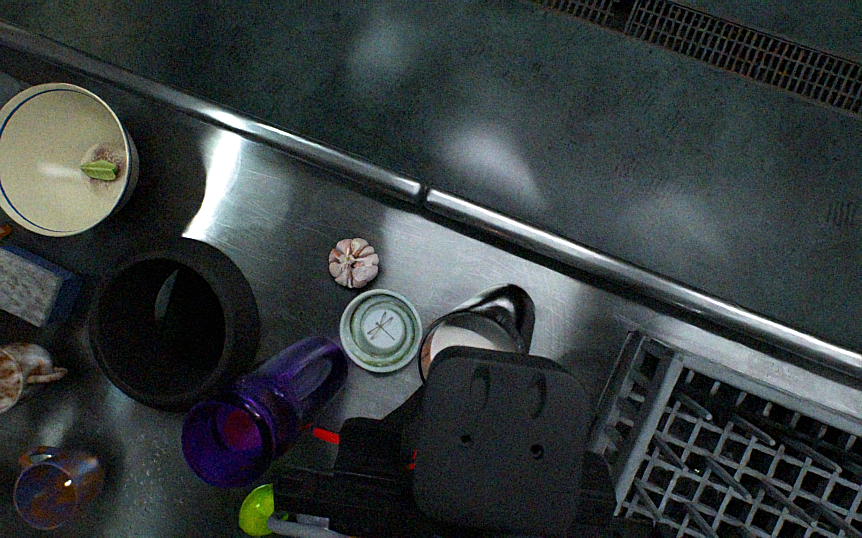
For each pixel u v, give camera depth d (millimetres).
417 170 1371
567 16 1316
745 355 476
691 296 446
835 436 662
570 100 1324
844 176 1264
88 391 546
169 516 542
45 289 507
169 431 538
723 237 1298
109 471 547
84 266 541
